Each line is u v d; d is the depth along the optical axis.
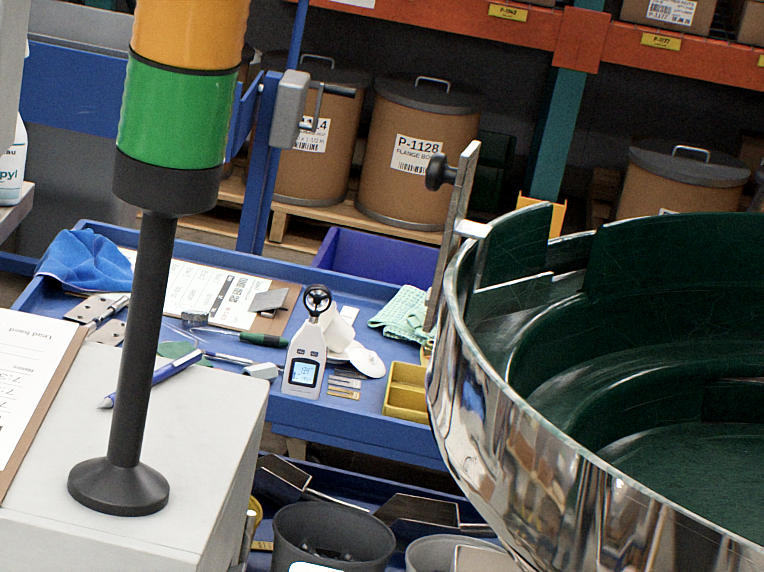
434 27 5.301
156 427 1.452
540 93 6.386
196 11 1.179
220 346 2.795
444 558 2.843
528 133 6.444
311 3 5.352
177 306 2.898
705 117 6.295
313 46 6.497
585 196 6.476
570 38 5.227
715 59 5.165
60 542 1.298
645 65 5.212
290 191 5.636
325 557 2.861
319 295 2.606
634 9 5.199
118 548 1.289
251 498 2.860
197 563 1.281
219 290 2.977
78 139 5.024
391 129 5.519
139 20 1.201
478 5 5.252
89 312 2.827
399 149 5.518
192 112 1.206
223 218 5.787
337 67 5.657
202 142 1.217
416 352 2.873
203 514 1.340
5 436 1.397
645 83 6.297
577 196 6.482
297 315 2.940
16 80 1.713
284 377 2.651
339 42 6.472
